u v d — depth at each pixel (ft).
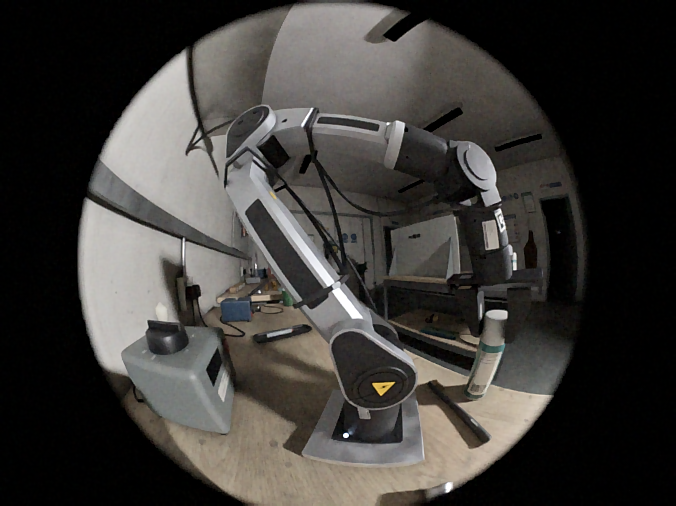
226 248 3.707
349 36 1.129
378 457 0.249
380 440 0.335
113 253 0.286
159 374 0.221
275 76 2.623
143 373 0.167
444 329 4.828
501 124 2.483
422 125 5.106
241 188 0.441
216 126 1.278
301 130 0.434
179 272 1.425
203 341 0.552
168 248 1.168
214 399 0.357
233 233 4.703
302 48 1.585
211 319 1.927
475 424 0.210
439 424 0.349
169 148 0.760
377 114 4.934
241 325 1.856
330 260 11.911
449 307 9.106
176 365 0.301
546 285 3.406
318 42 1.390
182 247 1.479
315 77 2.984
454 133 4.920
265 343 1.418
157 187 0.787
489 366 0.385
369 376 0.315
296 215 11.705
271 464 0.211
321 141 0.486
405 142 0.377
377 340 0.323
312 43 1.413
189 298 1.393
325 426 0.456
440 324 5.346
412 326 5.770
